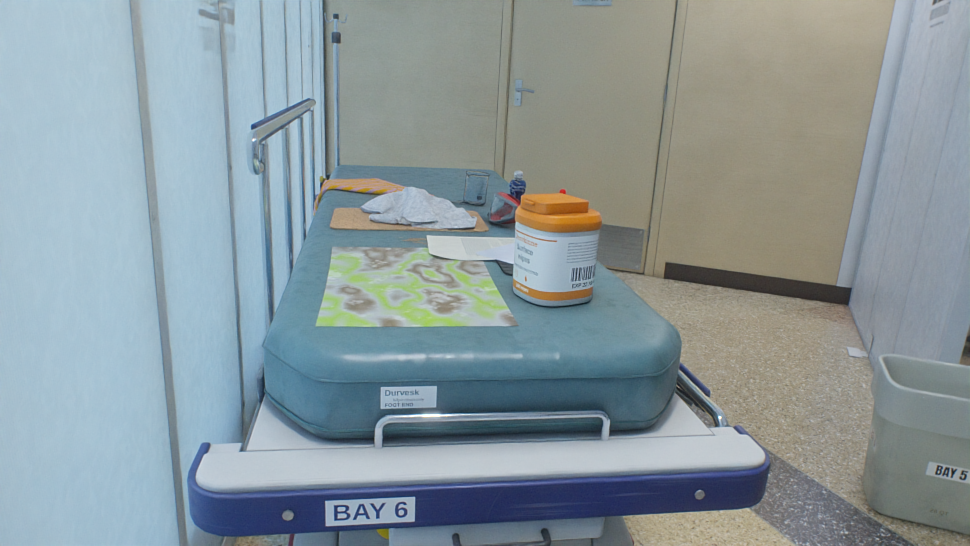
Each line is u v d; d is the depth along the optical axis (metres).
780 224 3.833
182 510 1.217
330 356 0.929
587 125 4.083
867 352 3.099
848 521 1.885
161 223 1.098
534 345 0.992
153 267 1.058
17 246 0.656
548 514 0.918
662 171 3.984
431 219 1.673
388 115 4.501
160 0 1.090
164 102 1.112
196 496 0.852
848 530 1.847
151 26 1.045
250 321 1.898
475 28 4.154
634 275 4.162
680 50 3.786
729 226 3.931
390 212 1.789
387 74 4.430
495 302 1.162
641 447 0.985
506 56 4.133
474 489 0.888
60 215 0.747
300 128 2.075
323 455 0.919
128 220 0.951
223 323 1.558
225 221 1.571
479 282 1.270
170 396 1.142
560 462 0.934
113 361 0.900
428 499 0.882
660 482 0.932
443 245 1.522
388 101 4.476
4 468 0.633
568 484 0.909
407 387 0.940
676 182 3.972
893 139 3.327
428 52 4.296
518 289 1.195
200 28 1.342
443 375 0.944
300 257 1.403
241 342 1.754
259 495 0.845
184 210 1.235
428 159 4.481
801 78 3.615
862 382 2.802
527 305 1.160
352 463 0.904
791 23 3.568
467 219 1.707
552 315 1.119
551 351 0.983
